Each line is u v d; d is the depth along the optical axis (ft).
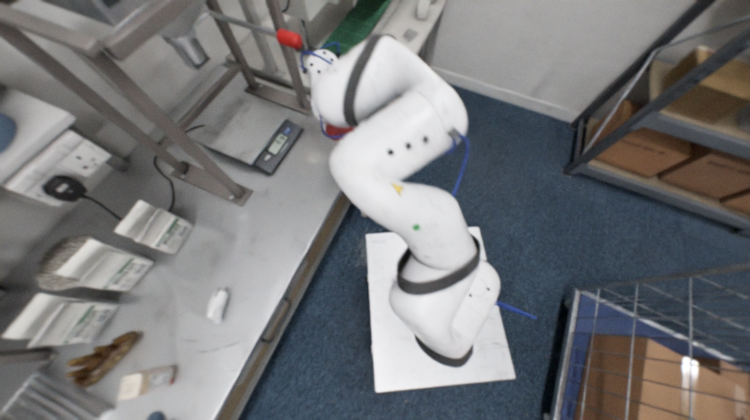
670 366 3.313
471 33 6.131
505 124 6.886
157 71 2.764
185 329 2.129
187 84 3.114
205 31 3.075
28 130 1.656
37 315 1.778
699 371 3.298
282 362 4.582
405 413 4.336
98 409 1.831
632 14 4.767
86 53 1.142
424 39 3.692
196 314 2.176
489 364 2.127
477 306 1.339
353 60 1.081
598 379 3.802
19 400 1.875
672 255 5.558
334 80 1.082
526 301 5.102
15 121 1.681
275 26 2.225
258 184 2.681
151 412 1.906
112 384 1.968
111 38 1.210
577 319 4.426
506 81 6.770
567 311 5.048
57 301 1.862
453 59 6.841
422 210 0.917
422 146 0.955
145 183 2.651
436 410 4.363
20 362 1.865
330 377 4.511
